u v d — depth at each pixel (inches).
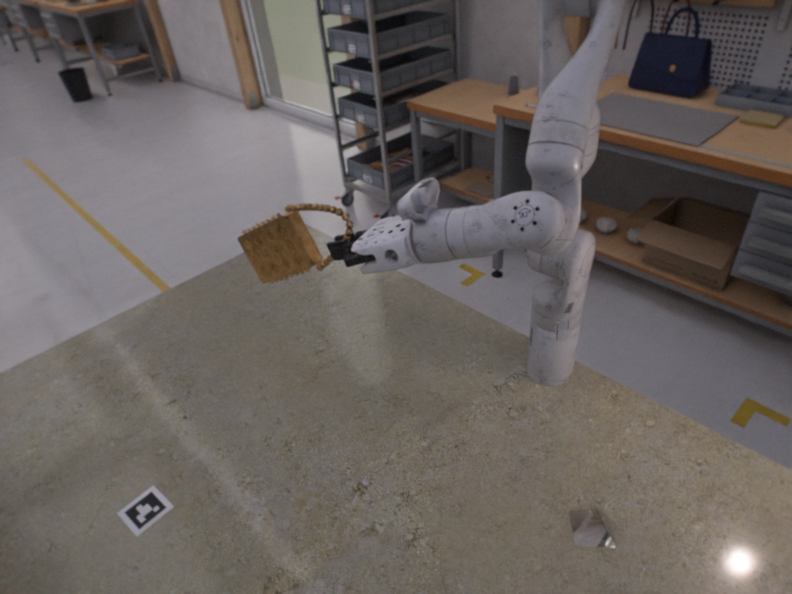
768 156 69.11
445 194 144.87
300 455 39.16
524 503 34.88
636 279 109.26
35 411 44.59
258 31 203.91
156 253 131.59
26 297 120.57
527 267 115.37
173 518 35.87
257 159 173.96
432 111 113.09
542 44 28.09
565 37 28.65
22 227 148.25
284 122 200.31
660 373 88.79
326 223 137.10
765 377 86.42
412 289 54.12
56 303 117.81
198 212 147.33
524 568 31.61
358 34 111.43
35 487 38.61
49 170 180.25
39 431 42.81
